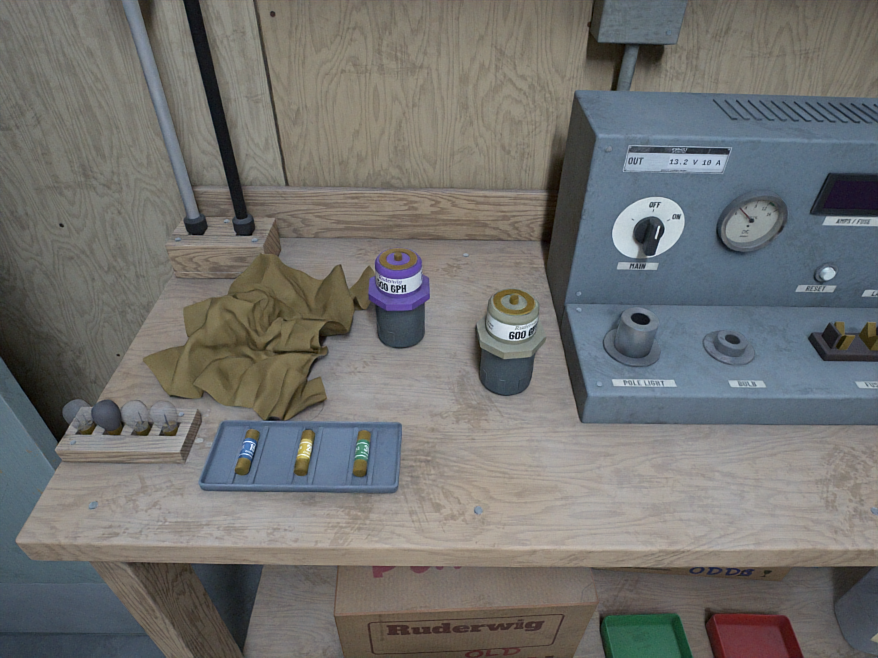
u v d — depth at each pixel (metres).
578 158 0.675
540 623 0.951
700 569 1.198
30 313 1.065
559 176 0.886
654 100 0.675
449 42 0.760
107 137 0.844
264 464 0.602
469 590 0.923
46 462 0.877
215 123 0.730
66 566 1.092
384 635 0.949
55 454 0.894
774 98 0.690
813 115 0.644
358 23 0.745
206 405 0.666
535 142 0.850
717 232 0.671
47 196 0.907
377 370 0.713
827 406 0.633
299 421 0.635
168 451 0.589
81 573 1.111
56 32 0.749
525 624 0.950
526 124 0.833
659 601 1.181
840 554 0.550
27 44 0.758
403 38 0.757
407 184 0.895
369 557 0.550
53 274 1.006
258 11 0.746
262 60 0.774
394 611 0.896
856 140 0.600
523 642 1.002
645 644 1.114
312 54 0.770
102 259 0.986
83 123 0.830
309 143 0.851
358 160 0.869
